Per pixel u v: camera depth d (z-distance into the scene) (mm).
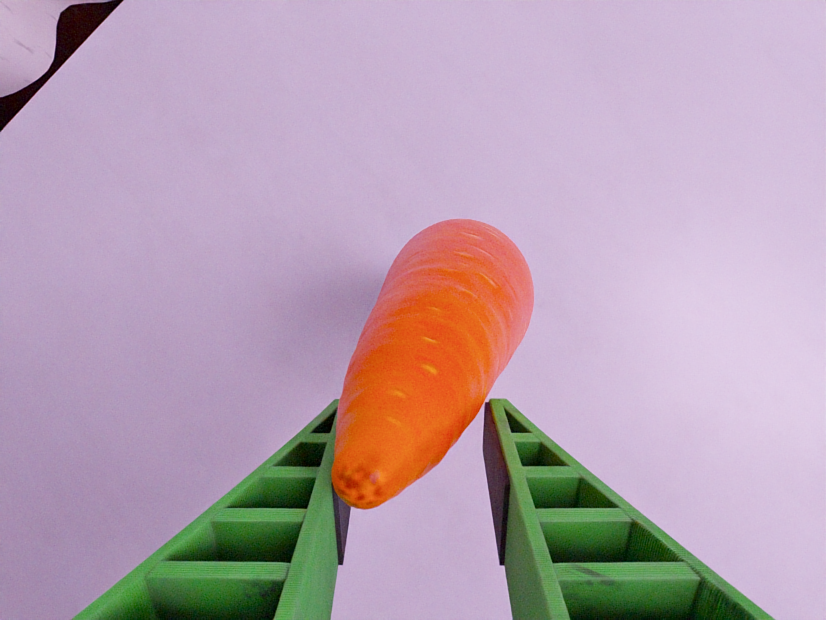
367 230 318
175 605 77
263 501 99
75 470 321
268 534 87
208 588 75
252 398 315
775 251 297
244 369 317
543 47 318
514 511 92
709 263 299
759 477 288
